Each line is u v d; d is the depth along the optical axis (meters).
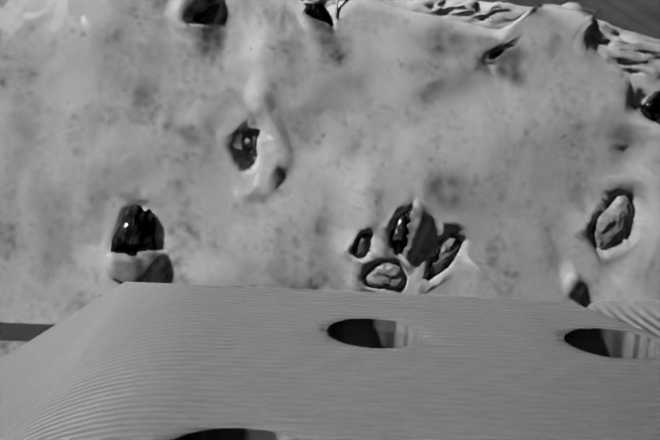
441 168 0.139
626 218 0.141
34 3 0.135
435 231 0.139
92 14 0.135
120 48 0.136
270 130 0.137
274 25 0.137
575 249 0.141
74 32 0.135
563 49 0.141
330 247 0.138
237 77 0.137
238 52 0.137
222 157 0.137
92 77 0.136
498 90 0.140
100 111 0.136
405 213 0.139
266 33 0.137
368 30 0.138
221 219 0.137
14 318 0.135
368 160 0.139
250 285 0.137
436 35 0.139
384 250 0.138
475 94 0.140
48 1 0.135
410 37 0.138
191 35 0.136
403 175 0.139
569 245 0.141
